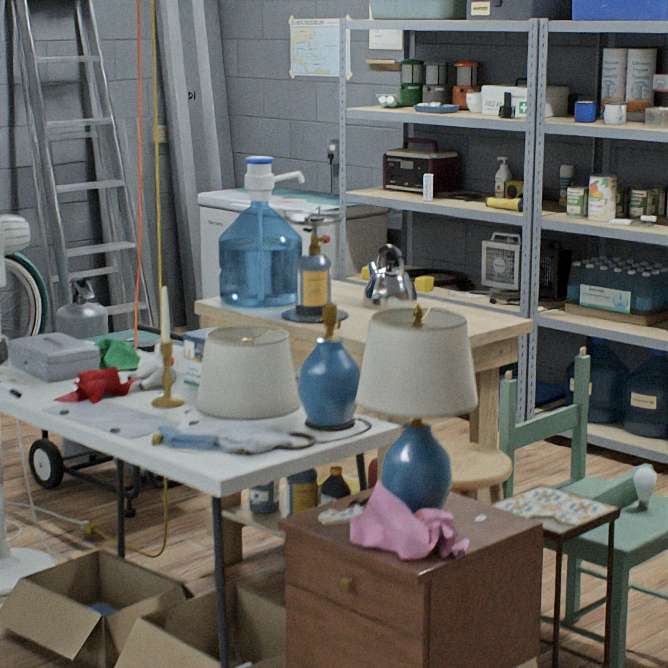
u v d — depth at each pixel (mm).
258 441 3149
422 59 6390
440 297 5924
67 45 6833
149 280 7217
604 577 3880
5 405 3606
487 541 2959
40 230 6897
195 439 3201
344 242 6295
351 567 2961
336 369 3290
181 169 7198
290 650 3161
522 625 3080
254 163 4110
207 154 7315
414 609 2840
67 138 6743
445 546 2882
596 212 5372
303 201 6534
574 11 5290
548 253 5828
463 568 2891
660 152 5555
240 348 3408
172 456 3147
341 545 2943
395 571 2834
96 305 5335
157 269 7229
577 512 3297
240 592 3701
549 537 3192
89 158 7032
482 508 3155
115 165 6808
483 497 4077
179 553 4493
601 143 5729
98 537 4631
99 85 6779
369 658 2967
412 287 4149
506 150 6120
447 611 2877
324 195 6746
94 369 3838
